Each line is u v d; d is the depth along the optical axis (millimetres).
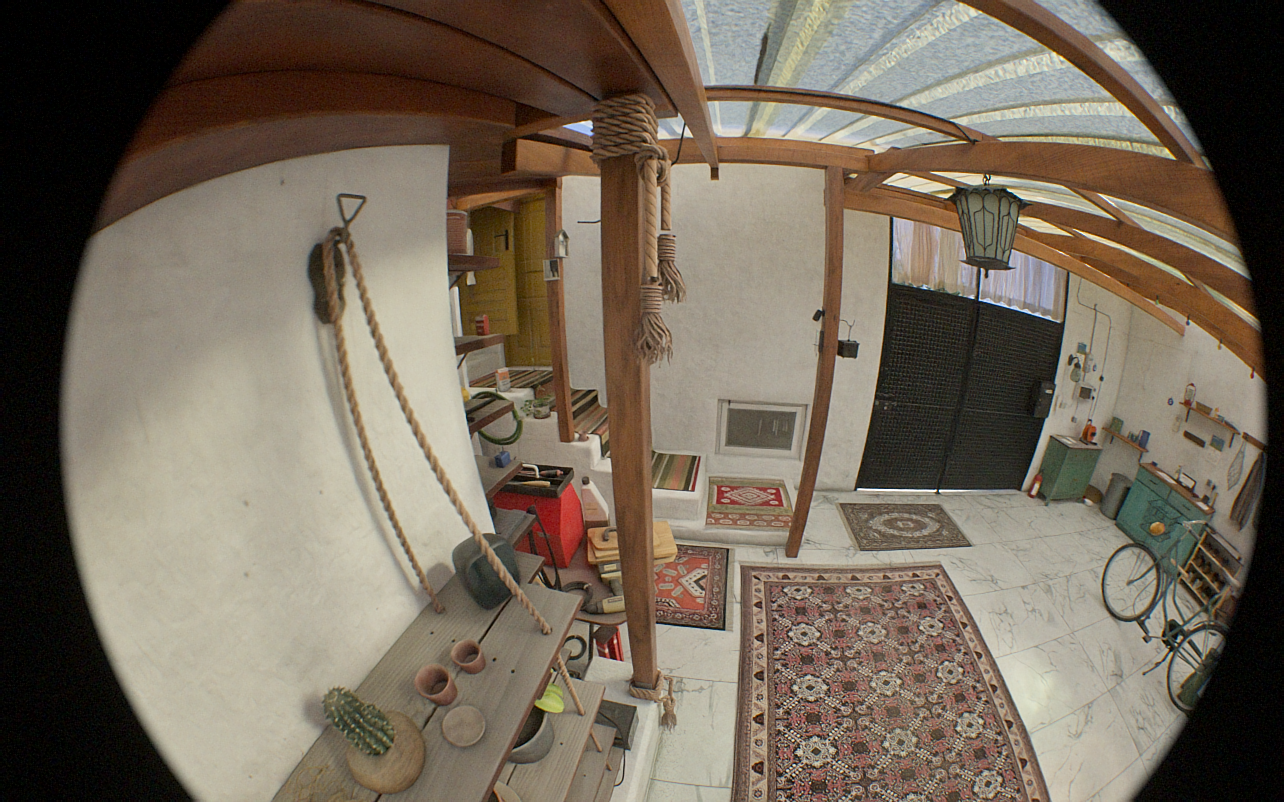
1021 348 2373
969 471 2944
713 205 2588
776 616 1927
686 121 717
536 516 939
